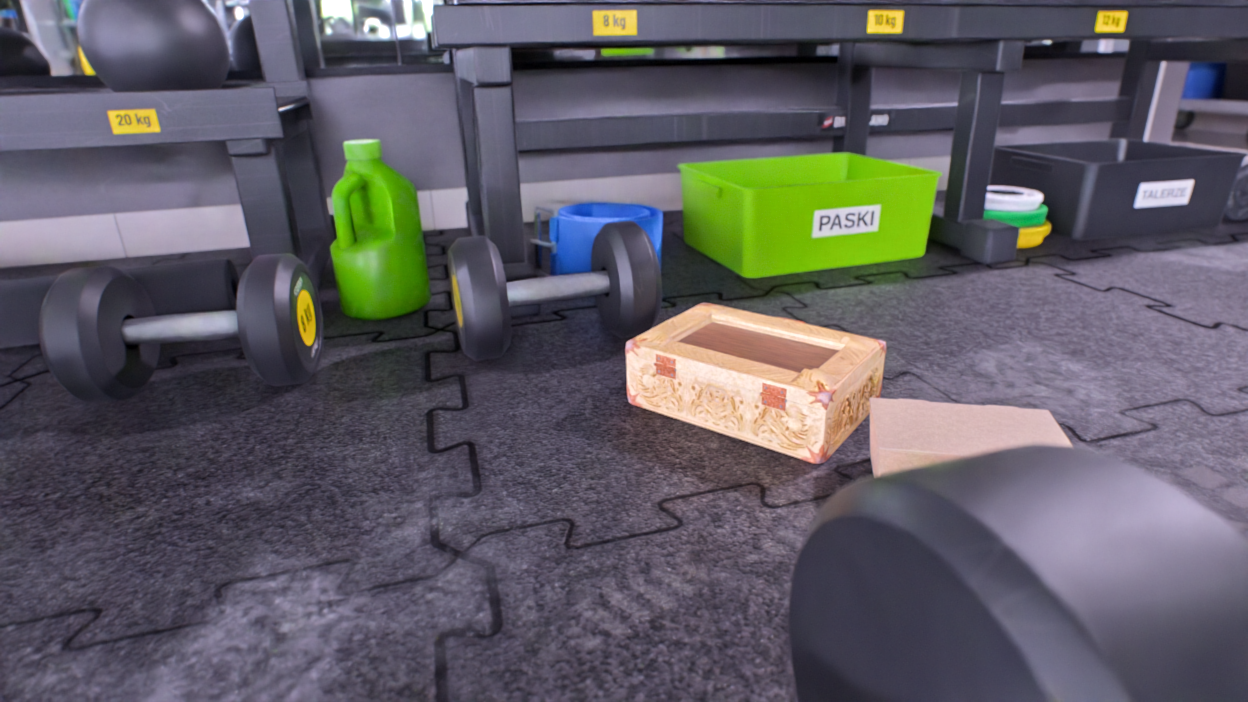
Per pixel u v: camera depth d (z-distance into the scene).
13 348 0.953
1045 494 0.238
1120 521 0.224
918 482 0.255
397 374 0.847
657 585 0.503
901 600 0.251
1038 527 0.221
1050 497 0.236
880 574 0.262
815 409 0.627
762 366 0.672
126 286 0.788
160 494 0.620
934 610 0.233
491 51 0.925
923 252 1.275
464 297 0.801
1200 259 1.240
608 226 0.903
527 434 0.708
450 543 0.551
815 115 1.559
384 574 0.519
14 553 0.549
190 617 0.481
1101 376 0.806
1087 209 1.343
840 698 0.304
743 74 1.638
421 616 0.479
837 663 0.302
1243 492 0.593
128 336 0.777
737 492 0.608
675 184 1.677
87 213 1.361
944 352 0.877
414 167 1.505
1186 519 0.225
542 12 0.924
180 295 0.973
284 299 0.756
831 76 1.701
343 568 0.525
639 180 1.648
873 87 1.742
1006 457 0.274
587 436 0.702
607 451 0.675
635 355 0.736
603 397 0.781
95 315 0.728
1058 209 1.397
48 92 1.055
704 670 0.433
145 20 0.887
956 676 0.227
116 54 0.890
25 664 0.446
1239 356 0.851
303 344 0.800
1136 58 1.769
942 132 1.843
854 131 1.588
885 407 0.622
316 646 0.456
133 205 1.379
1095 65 1.906
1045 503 0.232
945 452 0.551
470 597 0.495
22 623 0.479
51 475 0.653
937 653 0.235
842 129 1.589
